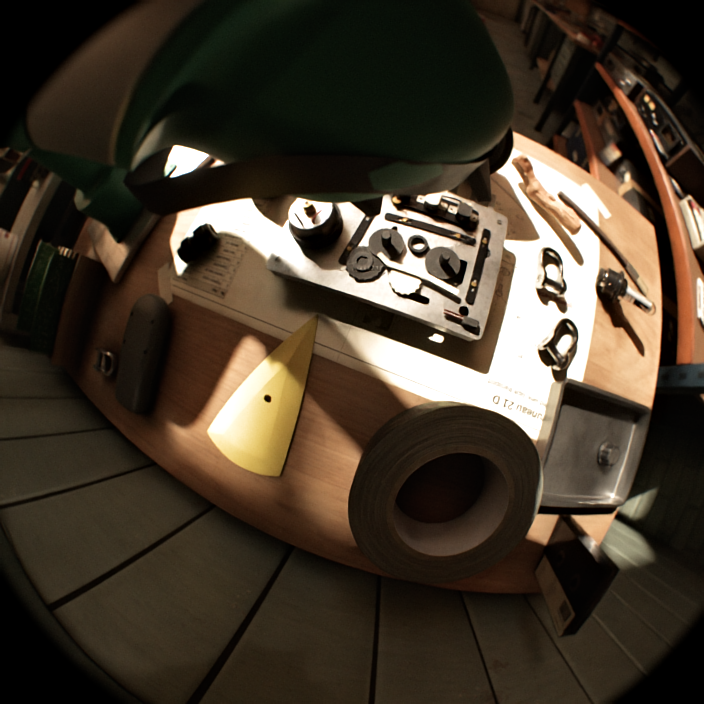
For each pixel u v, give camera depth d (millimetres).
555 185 216
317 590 184
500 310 210
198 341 225
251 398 213
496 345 208
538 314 208
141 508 172
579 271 207
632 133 415
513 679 77
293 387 213
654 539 346
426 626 159
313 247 194
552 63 676
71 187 416
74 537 82
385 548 153
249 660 82
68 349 212
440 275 186
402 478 157
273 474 210
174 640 68
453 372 209
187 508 216
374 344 214
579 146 793
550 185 216
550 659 89
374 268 191
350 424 211
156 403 224
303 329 217
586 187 213
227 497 213
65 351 207
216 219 235
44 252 170
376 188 53
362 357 214
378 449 159
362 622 155
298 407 213
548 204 196
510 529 149
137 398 198
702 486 251
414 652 124
